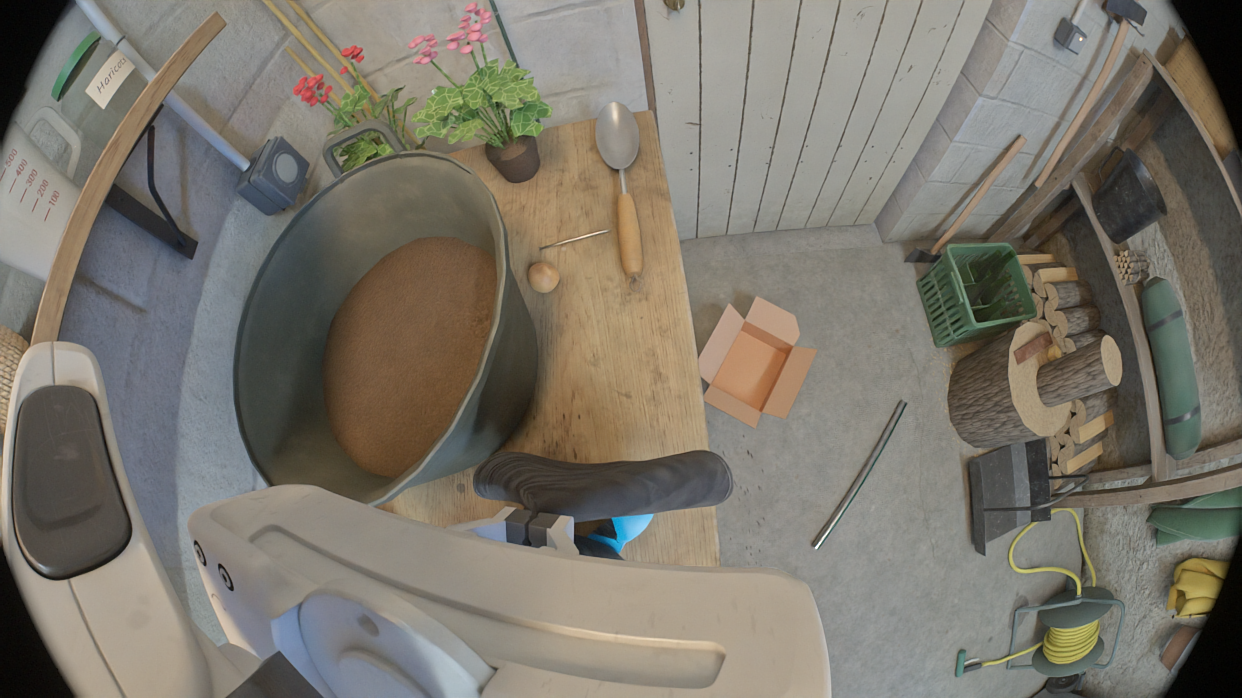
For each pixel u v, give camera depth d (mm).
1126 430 656
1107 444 769
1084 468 821
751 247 1449
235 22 257
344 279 490
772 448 1230
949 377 1188
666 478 256
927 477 1102
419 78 631
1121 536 563
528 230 580
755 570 106
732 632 77
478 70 395
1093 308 829
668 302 515
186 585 199
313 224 410
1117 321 728
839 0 555
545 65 663
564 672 66
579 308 530
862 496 1131
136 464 184
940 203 1107
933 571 990
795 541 1126
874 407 1211
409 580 88
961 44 560
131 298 198
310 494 124
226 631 62
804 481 1181
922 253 1274
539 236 574
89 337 139
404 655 57
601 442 474
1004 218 1147
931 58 634
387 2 449
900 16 547
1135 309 524
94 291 144
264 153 348
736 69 767
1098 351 530
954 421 1117
